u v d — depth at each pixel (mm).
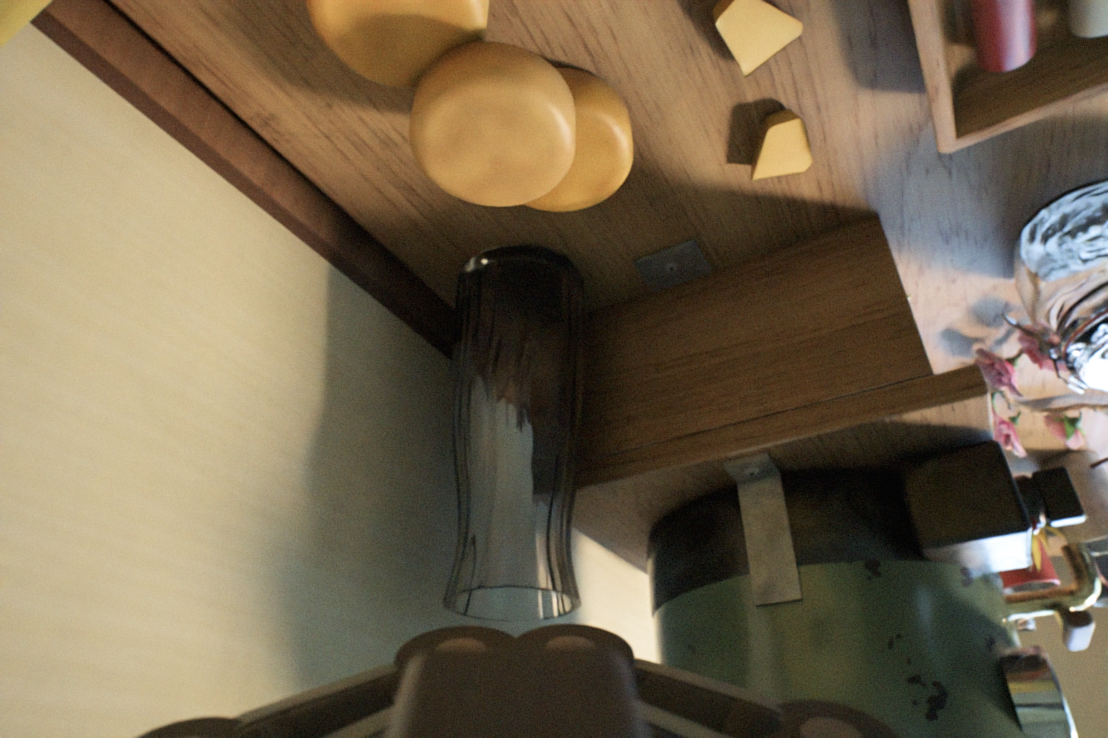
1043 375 556
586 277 451
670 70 329
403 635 364
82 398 253
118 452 259
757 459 378
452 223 410
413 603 378
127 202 290
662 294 456
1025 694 335
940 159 374
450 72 277
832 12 306
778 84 335
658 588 439
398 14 276
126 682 240
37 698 216
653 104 344
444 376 464
